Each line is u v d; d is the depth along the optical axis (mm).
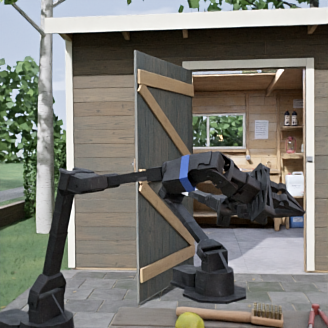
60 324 1069
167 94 4086
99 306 3654
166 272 4074
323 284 4173
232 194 916
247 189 915
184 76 4408
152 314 1357
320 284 4174
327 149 4497
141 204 3678
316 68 4493
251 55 4542
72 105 4705
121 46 4656
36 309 1071
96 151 4706
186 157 931
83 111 4709
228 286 1492
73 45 4701
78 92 4709
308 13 4161
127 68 4656
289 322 1283
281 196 911
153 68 3854
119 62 4662
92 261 4740
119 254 4714
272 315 1242
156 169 942
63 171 1022
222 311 1294
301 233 6639
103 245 4725
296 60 4488
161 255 3988
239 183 908
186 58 4600
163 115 3973
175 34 4604
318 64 4489
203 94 7525
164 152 4036
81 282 4322
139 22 4302
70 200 1083
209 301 1445
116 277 4478
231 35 4554
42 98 6889
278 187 938
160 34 4618
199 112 7493
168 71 4103
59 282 1117
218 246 1572
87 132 4710
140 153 3663
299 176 6979
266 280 4317
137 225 3638
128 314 1359
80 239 4745
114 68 4668
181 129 4349
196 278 1523
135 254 4700
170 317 1331
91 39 4683
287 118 7204
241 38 4546
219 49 4568
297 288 4059
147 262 3767
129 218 4694
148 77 3731
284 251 5496
